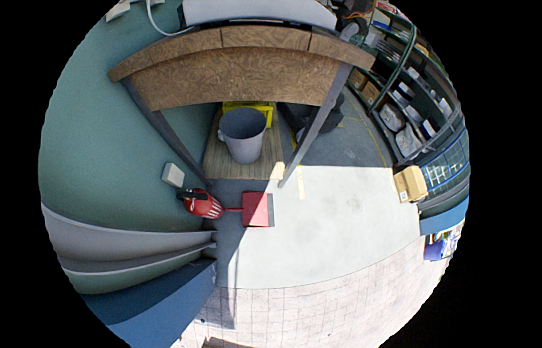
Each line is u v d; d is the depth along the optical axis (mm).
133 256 185
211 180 891
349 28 354
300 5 97
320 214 837
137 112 273
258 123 709
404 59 481
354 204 858
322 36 126
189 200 484
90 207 135
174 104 279
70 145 85
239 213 847
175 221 495
